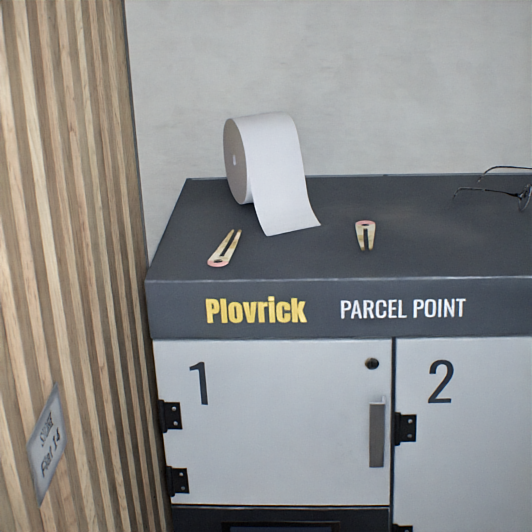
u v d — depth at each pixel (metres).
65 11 1.513
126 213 1.948
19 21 1.329
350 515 1.741
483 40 1.860
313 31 1.881
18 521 1.298
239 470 1.720
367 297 1.573
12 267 1.274
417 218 1.760
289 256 1.646
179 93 1.950
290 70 1.915
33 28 1.357
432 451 1.676
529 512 1.712
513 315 1.566
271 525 1.761
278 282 1.575
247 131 1.775
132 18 1.898
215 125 1.970
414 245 1.660
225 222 1.787
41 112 1.398
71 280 1.581
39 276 1.386
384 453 1.654
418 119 1.932
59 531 1.438
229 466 1.719
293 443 1.689
